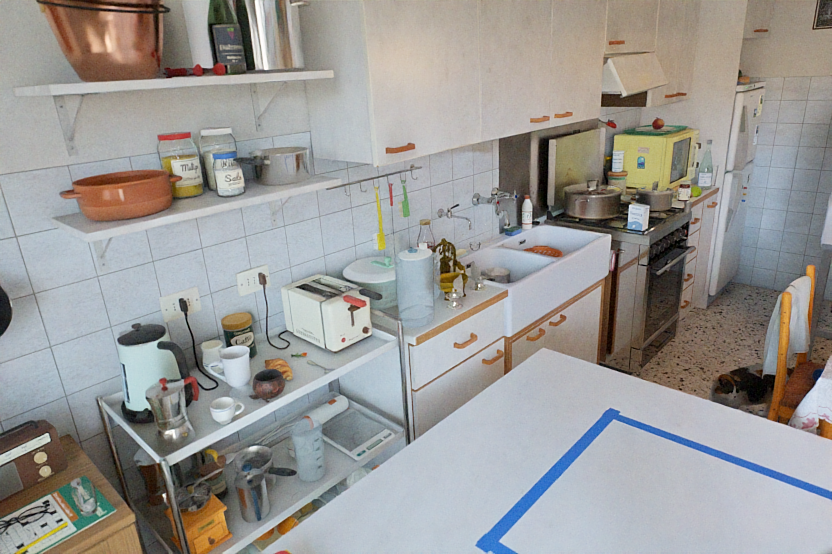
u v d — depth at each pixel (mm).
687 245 3188
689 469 1396
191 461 1825
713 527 1222
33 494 1294
